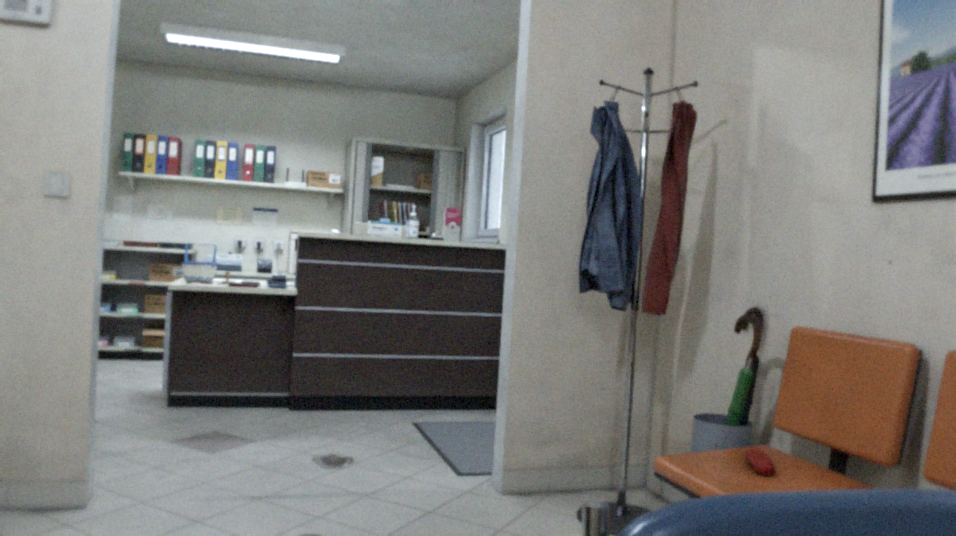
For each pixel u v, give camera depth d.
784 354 2.411
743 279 2.642
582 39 3.047
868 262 2.091
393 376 4.393
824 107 2.292
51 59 2.440
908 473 1.912
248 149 5.893
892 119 2.014
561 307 3.051
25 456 2.448
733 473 1.966
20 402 2.440
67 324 2.480
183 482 2.864
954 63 1.827
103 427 3.587
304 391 4.233
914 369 1.847
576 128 3.049
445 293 4.478
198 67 6.020
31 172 2.432
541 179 3.007
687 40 3.078
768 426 2.464
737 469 2.001
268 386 4.247
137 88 5.889
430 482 3.086
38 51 2.427
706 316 2.848
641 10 3.129
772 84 2.540
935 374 1.854
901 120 1.984
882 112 2.049
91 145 2.488
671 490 2.991
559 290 3.046
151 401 4.238
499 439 3.047
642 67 3.137
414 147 6.203
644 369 3.181
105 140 2.546
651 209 3.169
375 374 4.359
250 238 6.201
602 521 0.544
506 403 2.989
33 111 2.428
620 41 3.102
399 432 3.912
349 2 4.222
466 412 4.517
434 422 4.183
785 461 2.075
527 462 3.024
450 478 3.159
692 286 2.952
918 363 1.861
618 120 2.679
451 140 6.720
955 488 1.640
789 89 2.454
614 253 2.626
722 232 2.779
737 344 2.654
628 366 2.741
